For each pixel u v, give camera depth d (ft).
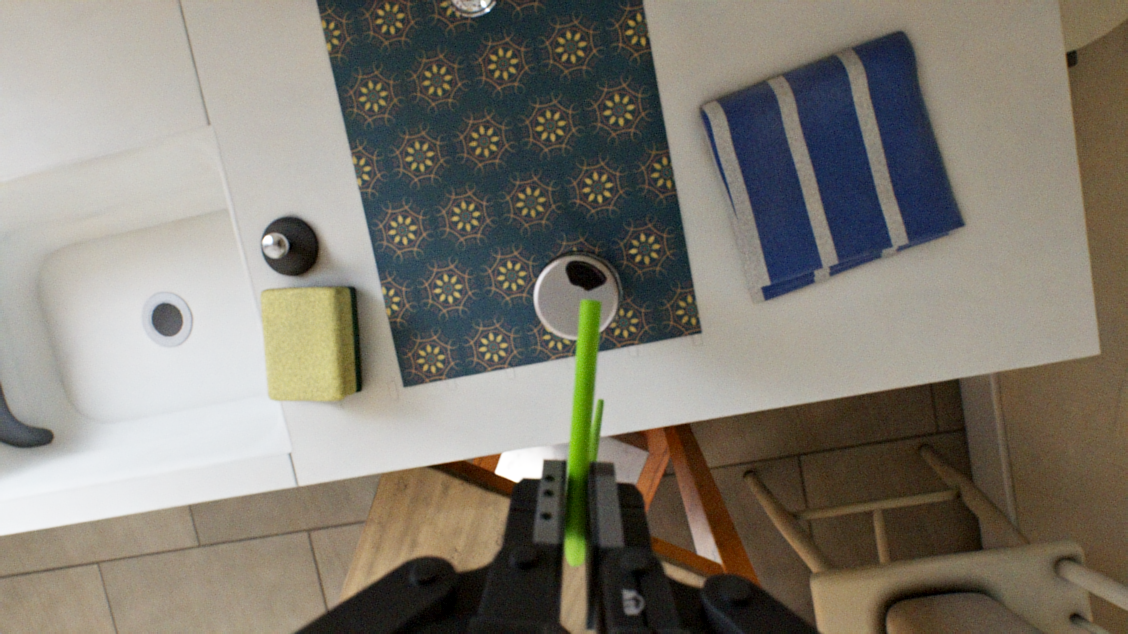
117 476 1.710
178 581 5.028
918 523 4.319
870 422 4.278
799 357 1.465
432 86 1.485
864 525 4.362
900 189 1.380
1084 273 1.376
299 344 1.461
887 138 1.367
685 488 2.784
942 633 2.568
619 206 1.468
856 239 1.396
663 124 1.436
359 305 1.571
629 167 1.456
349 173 1.535
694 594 0.376
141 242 2.041
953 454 4.240
